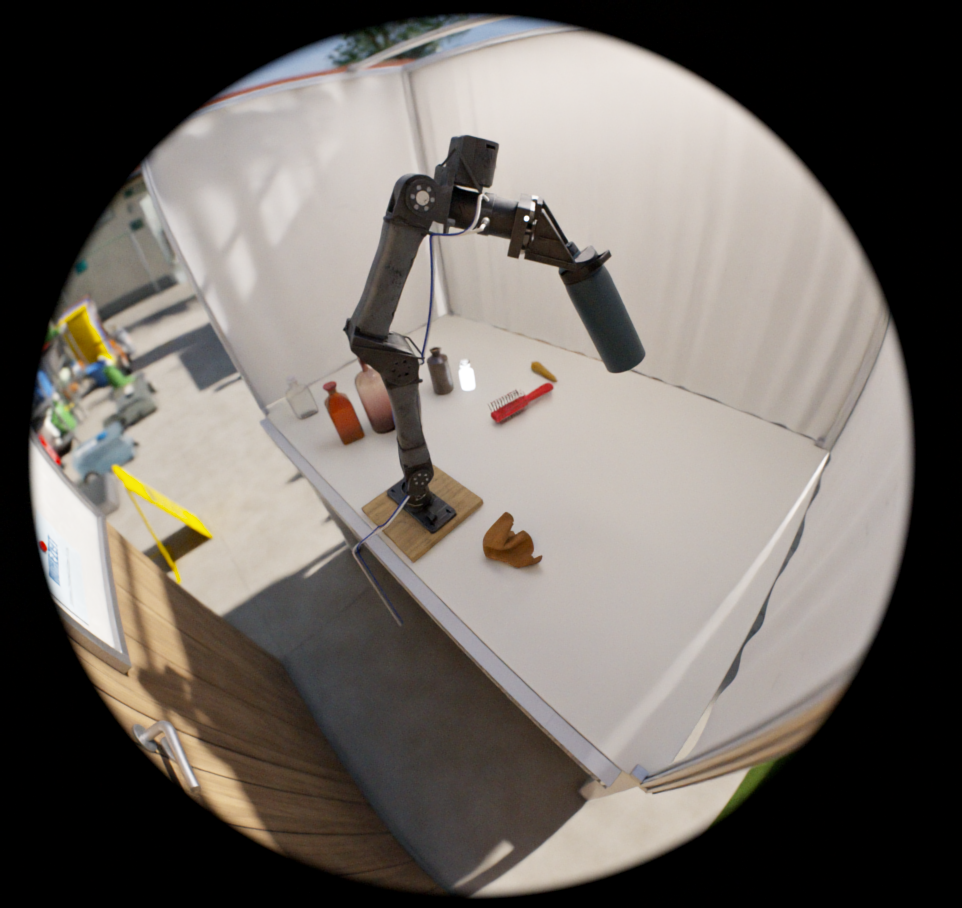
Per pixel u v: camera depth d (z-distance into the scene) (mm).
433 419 1179
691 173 782
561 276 595
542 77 869
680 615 653
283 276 1217
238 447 2796
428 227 528
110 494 2467
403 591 1761
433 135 1234
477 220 524
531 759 1215
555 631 670
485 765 1221
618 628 656
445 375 1225
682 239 888
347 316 1444
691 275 918
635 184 888
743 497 811
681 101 692
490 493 927
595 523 823
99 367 4148
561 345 1386
